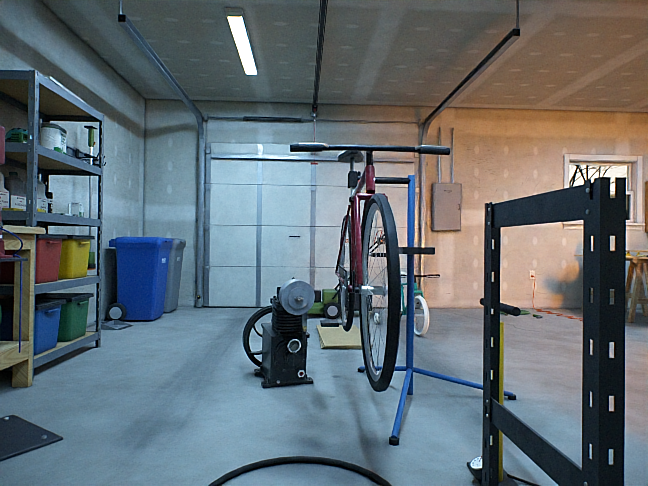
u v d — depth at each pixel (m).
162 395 2.399
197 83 5.226
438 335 4.121
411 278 2.371
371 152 1.747
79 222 3.168
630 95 5.451
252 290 5.778
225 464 1.655
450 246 5.975
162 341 3.724
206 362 3.080
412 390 2.370
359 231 1.658
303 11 3.588
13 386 2.501
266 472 1.601
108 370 2.857
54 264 2.920
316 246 5.823
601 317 0.636
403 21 3.728
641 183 6.094
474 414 2.182
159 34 4.014
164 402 2.294
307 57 4.466
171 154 5.808
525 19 3.671
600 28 3.805
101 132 3.529
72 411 2.156
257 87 5.334
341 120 5.845
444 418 2.126
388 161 5.838
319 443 1.841
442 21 3.720
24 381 2.504
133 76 5.032
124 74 4.976
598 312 0.638
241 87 5.341
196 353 3.330
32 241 2.526
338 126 5.917
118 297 4.610
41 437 1.823
